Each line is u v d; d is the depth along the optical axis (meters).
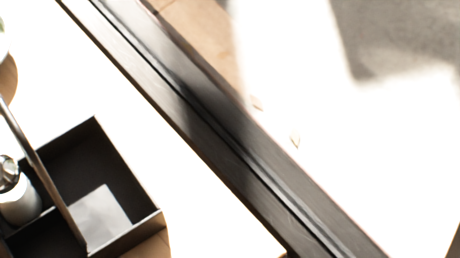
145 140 0.819
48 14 0.892
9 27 0.859
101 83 0.850
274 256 0.761
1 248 0.776
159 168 0.805
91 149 0.814
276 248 0.764
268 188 1.564
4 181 0.711
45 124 0.832
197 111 1.637
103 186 0.796
